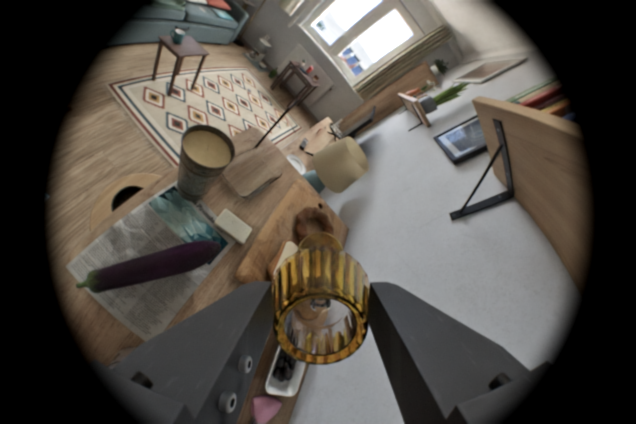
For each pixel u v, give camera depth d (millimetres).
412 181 620
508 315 171
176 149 1063
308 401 273
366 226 627
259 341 66
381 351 64
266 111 2029
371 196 764
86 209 544
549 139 112
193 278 256
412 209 515
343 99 2595
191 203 296
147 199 234
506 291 194
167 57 1122
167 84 1088
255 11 1840
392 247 465
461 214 360
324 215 523
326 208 594
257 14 1874
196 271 264
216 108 1452
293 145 1340
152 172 898
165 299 210
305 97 2555
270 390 243
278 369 276
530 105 163
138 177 401
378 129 1694
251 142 467
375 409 199
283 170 528
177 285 232
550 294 136
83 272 130
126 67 796
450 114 782
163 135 1001
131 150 806
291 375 286
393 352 53
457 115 717
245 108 1761
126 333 149
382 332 66
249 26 2033
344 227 670
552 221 154
